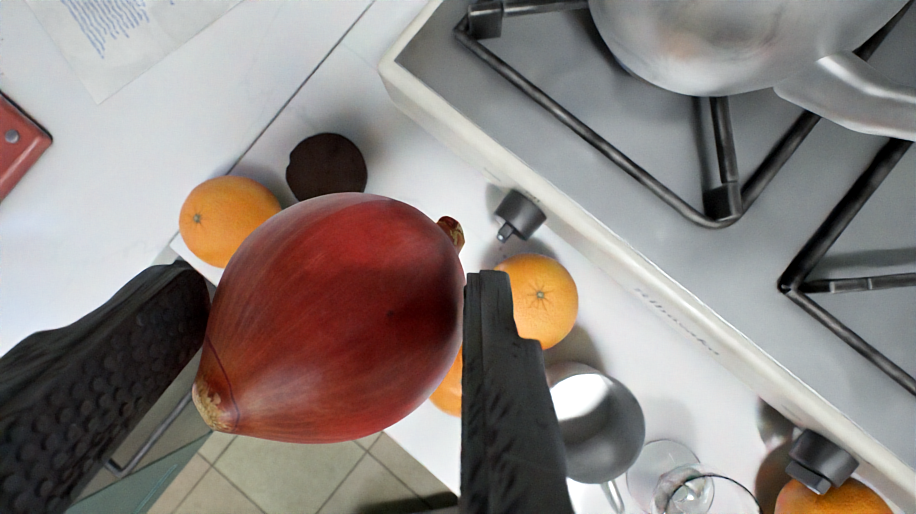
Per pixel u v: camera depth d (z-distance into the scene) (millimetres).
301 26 442
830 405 320
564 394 408
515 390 84
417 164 430
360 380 116
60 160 442
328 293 113
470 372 89
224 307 119
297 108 437
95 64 447
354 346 113
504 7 311
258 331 112
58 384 87
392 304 117
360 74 437
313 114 436
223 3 445
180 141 439
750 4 213
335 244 118
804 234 328
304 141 410
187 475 1323
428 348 124
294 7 444
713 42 232
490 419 77
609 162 336
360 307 114
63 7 451
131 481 920
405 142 431
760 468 401
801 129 323
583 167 336
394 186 429
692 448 404
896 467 317
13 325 433
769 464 401
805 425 360
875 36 325
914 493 319
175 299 120
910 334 321
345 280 114
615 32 269
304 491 1308
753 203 330
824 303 324
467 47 338
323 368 113
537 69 342
